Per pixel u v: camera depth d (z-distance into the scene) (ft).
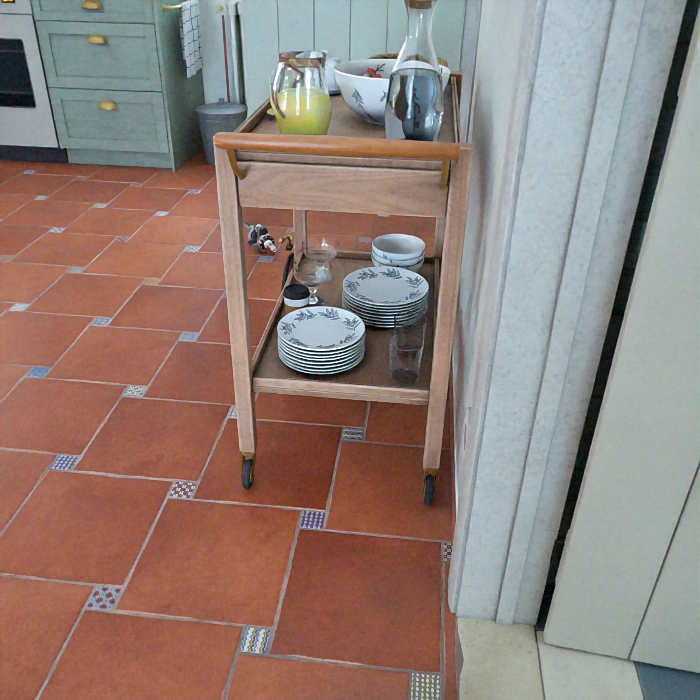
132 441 5.792
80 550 4.778
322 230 9.882
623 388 3.188
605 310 3.169
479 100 5.603
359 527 5.007
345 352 4.978
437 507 5.195
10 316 7.582
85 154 12.286
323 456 5.669
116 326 7.438
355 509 5.162
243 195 4.191
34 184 11.391
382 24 9.189
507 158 3.000
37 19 10.987
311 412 6.180
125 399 6.300
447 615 4.377
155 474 5.450
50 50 11.213
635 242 3.311
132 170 12.120
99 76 11.368
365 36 9.295
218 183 4.135
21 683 3.937
